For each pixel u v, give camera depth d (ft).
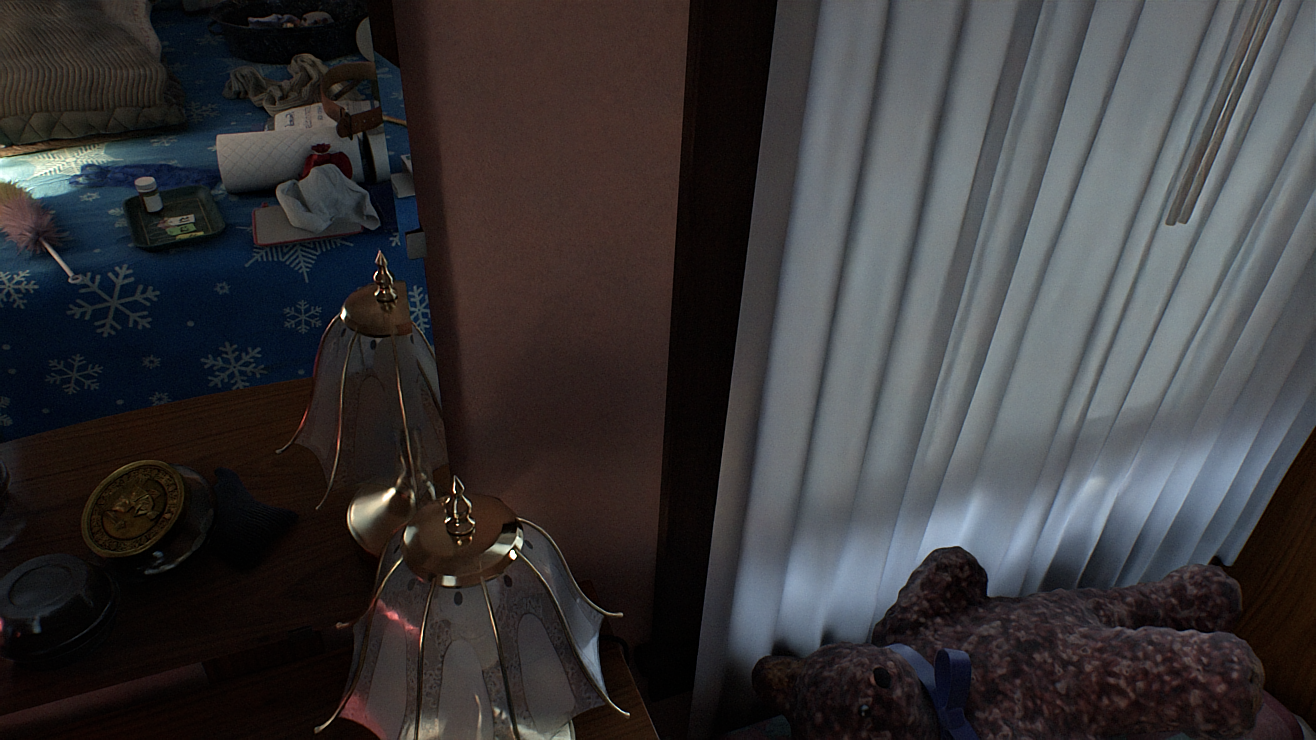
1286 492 5.097
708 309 3.017
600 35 2.442
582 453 3.288
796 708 3.687
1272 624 5.337
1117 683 3.612
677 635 4.009
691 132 2.626
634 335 3.064
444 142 2.457
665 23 2.487
